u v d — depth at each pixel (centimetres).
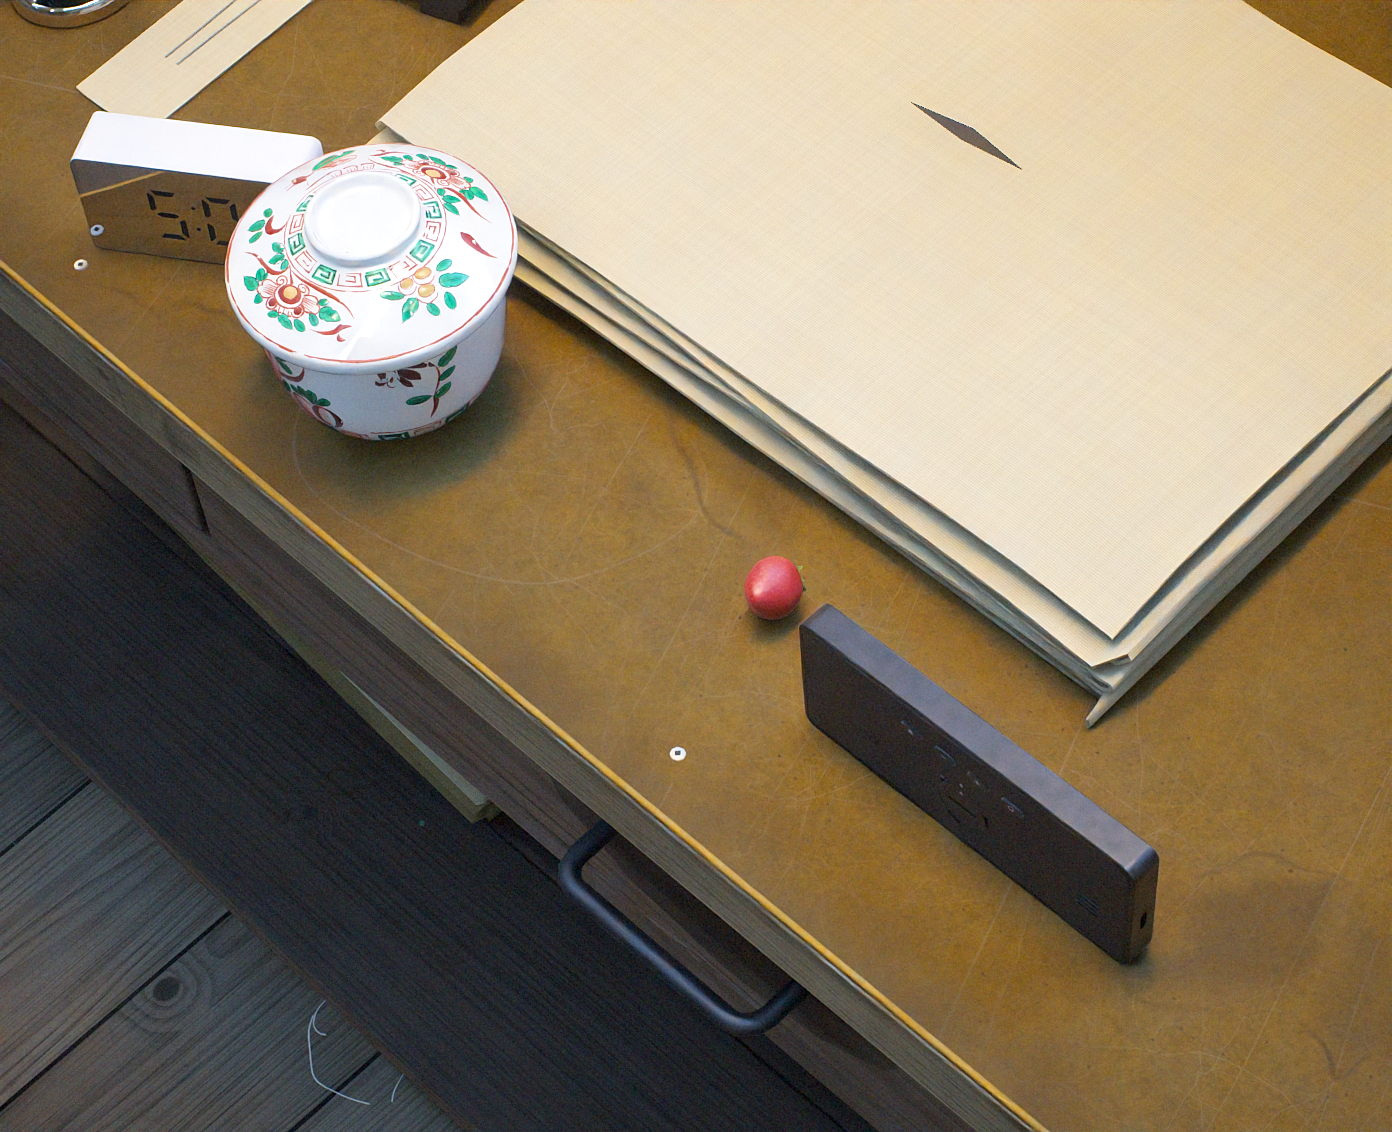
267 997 217.2
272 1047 214.9
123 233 135.8
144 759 203.2
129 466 153.4
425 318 122.0
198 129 133.0
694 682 121.6
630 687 121.7
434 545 126.3
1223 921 114.0
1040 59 134.4
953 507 120.5
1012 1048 111.6
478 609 124.3
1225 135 131.4
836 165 131.7
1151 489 119.8
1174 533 118.7
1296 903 114.2
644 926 138.7
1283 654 120.6
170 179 132.1
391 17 144.4
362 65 142.6
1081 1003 112.4
